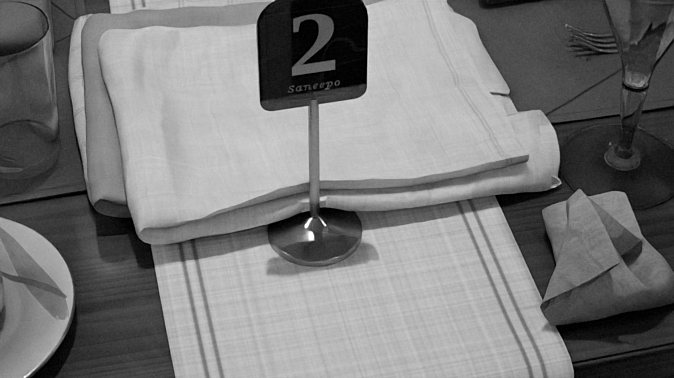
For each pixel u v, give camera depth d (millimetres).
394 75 1026
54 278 881
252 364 845
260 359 848
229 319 874
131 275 906
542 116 988
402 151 960
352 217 935
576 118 1021
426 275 902
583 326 868
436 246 923
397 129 976
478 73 1030
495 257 913
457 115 986
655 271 871
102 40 1027
